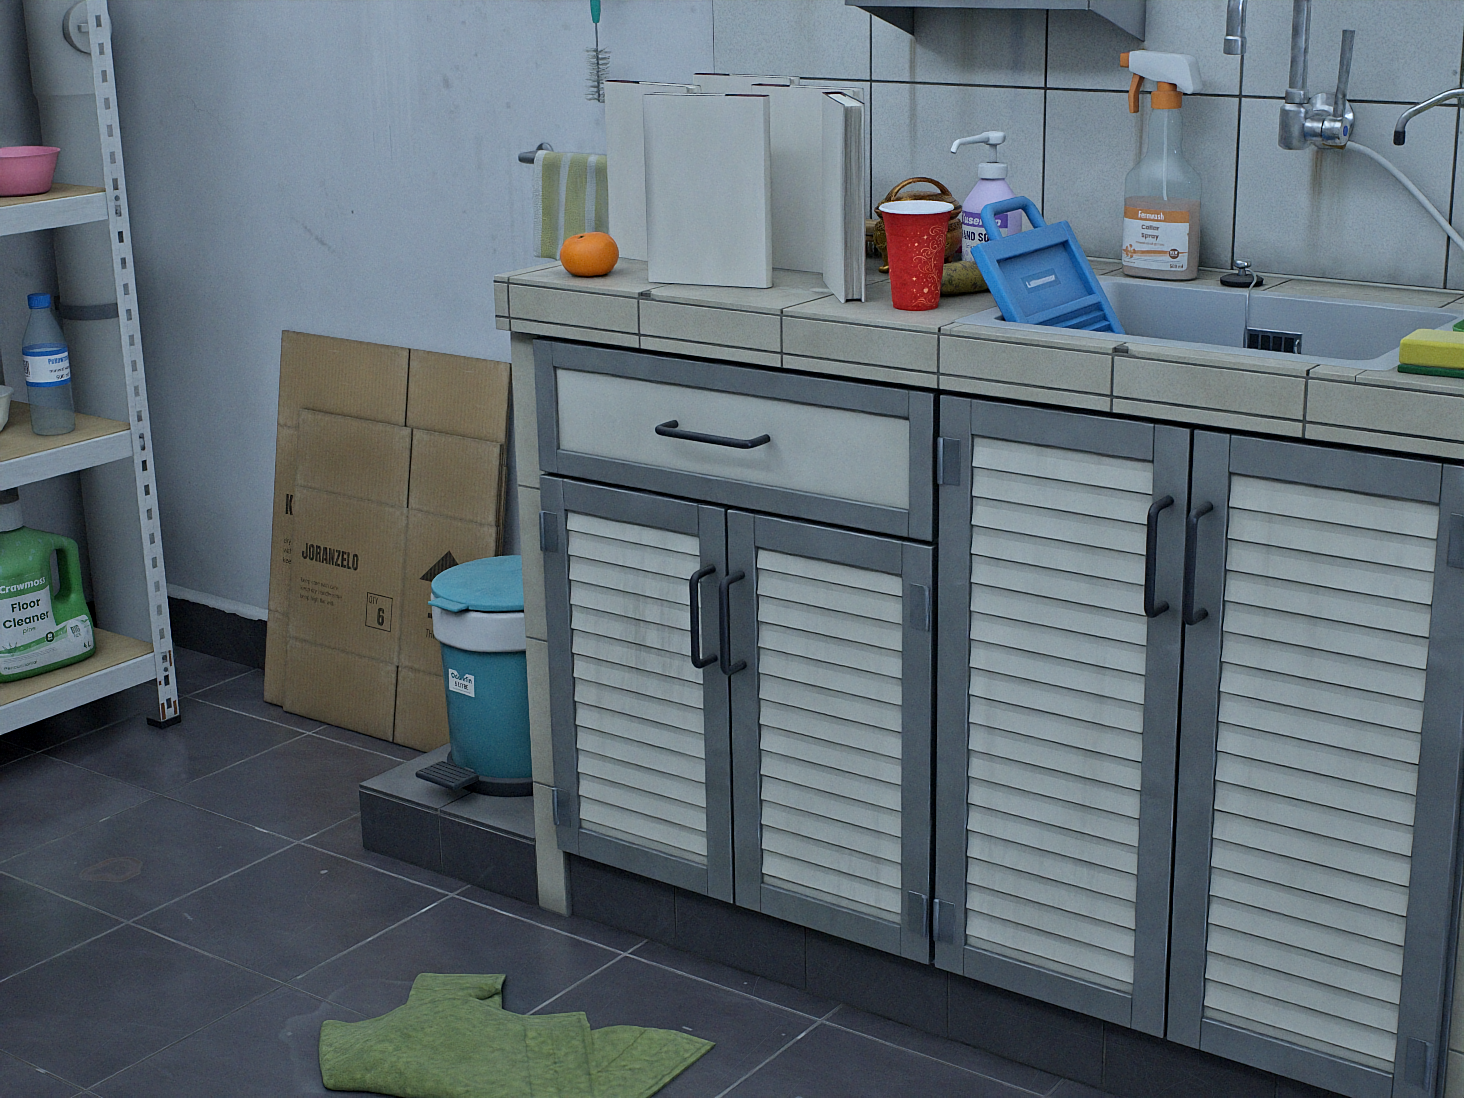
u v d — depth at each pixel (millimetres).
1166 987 2278
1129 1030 2352
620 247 2690
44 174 3207
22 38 3554
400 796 2968
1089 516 2194
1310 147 2415
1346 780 2098
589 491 2586
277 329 3526
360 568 3430
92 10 3169
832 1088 2413
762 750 2535
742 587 2481
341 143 3331
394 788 2994
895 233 2294
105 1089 2439
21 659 3339
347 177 3342
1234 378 2049
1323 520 2040
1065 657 2249
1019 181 2642
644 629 2598
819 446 2375
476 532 3277
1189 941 2242
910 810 2417
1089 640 2231
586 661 2669
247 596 3745
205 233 3572
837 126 2337
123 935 2801
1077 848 2302
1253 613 2112
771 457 2418
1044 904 2349
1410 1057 2123
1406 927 2092
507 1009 2597
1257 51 2423
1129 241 2481
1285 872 2161
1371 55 2348
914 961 2508
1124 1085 2374
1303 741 2115
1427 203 2337
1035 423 2197
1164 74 2413
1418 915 2081
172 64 3516
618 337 2492
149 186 3627
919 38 2675
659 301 2444
